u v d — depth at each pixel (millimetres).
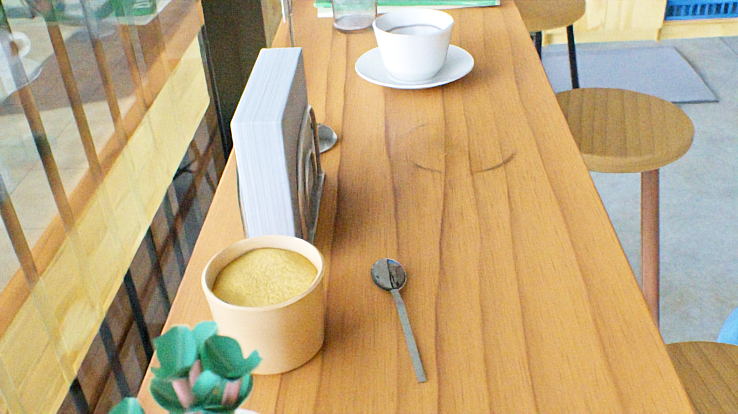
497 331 517
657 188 1329
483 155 726
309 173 668
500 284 559
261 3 1109
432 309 540
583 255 584
